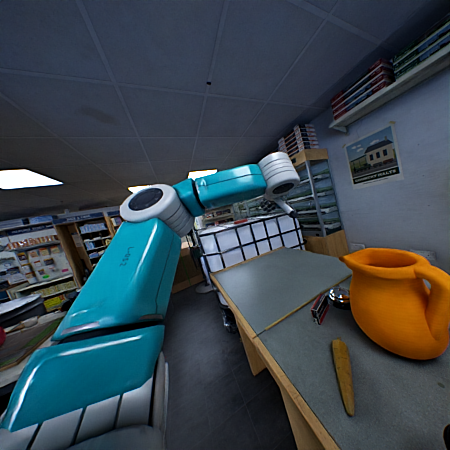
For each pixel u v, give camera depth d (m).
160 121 1.310
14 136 1.124
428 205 1.248
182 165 2.394
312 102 1.527
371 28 0.922
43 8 0.572
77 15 0.609
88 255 3.233
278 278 0.703
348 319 0.401
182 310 2.006
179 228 0.218
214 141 1.866
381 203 1.521
